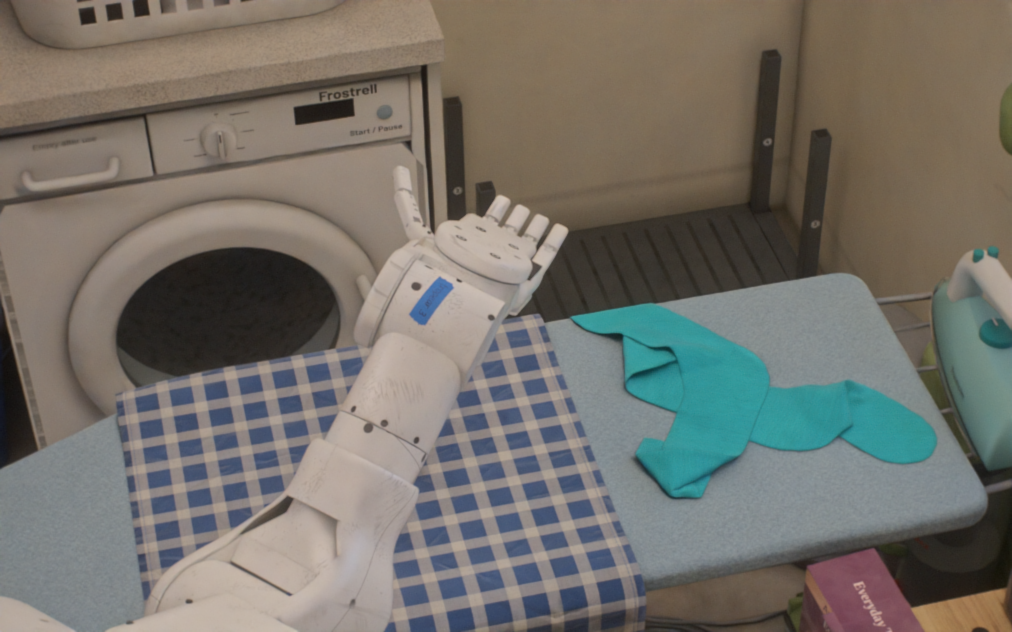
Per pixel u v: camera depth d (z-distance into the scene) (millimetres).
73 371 2793
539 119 3437
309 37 2539
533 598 1847
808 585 1868
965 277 2059
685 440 2002
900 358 2094
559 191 3553
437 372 1500
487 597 1846
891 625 1805
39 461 1995
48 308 2710
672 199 3629
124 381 2784
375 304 1499
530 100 3406
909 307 3168
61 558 1897
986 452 1977
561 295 3450
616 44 3372
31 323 2720
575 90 3415
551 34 3327
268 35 2544
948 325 2090
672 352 2083
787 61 3484
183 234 2635
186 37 2544
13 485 1970
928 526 1927
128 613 1844
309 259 2715
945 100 2883
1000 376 1988
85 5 2472
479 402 2051
